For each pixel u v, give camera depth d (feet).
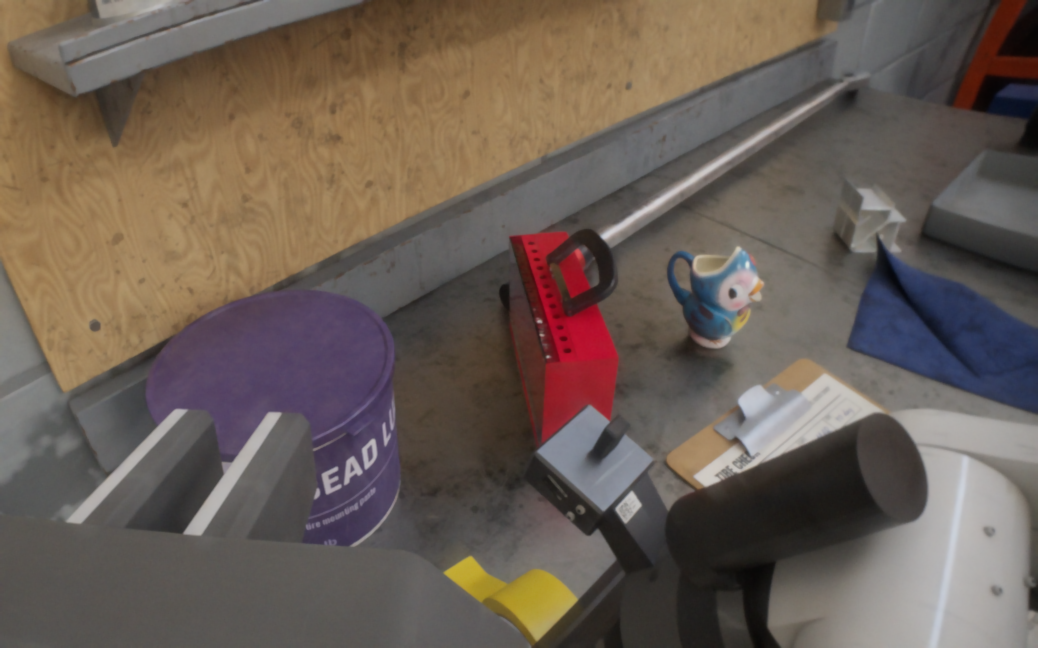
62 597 0.263
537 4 2.414
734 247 2.742
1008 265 2.423
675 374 2.227
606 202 3.134
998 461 0.626
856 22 4.392
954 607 0.553
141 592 0.265
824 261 2.595
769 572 0.776
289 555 0.281
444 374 2.381
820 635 0.618
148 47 1.185
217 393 1.742
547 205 2.942
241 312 1.998
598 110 2.901
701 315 2.203
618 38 2.765
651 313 2.482
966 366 2.028
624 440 1.033
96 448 2.160
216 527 0.362
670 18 2.914
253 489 0.398
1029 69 6.211
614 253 2.806
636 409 2.135
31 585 0.270
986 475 0.627
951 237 2.561
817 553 0.708
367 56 2.114
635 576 1.004
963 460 0.641
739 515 0.726
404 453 2.135
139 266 1.999
